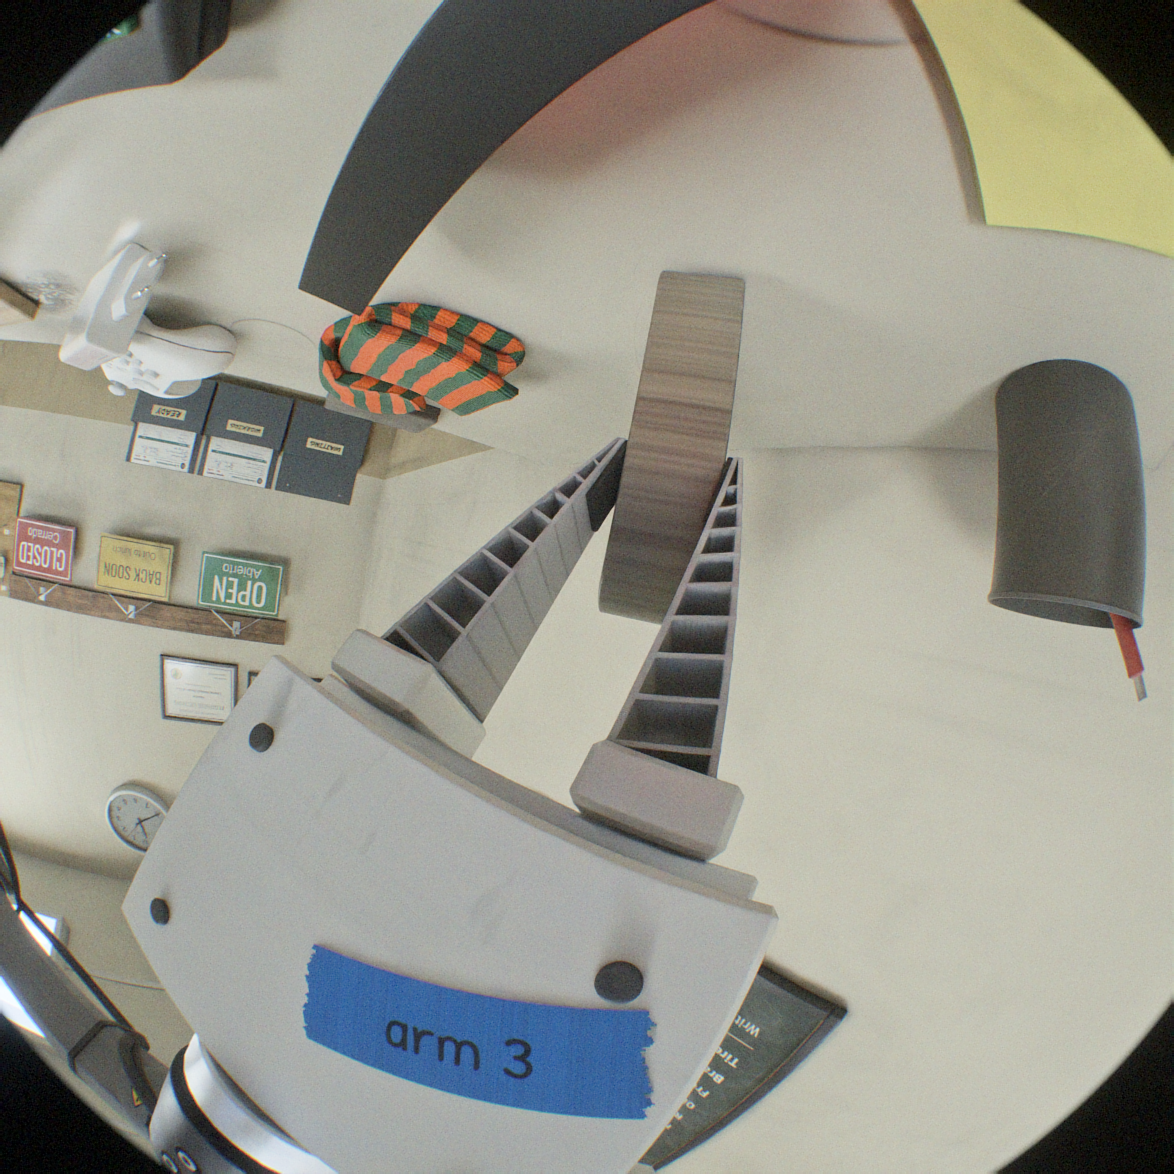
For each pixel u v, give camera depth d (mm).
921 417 189
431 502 923
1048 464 99
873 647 243
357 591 1372
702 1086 215
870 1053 139
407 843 54
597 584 462
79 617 747
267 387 1073
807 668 278
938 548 217
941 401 165
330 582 1310
